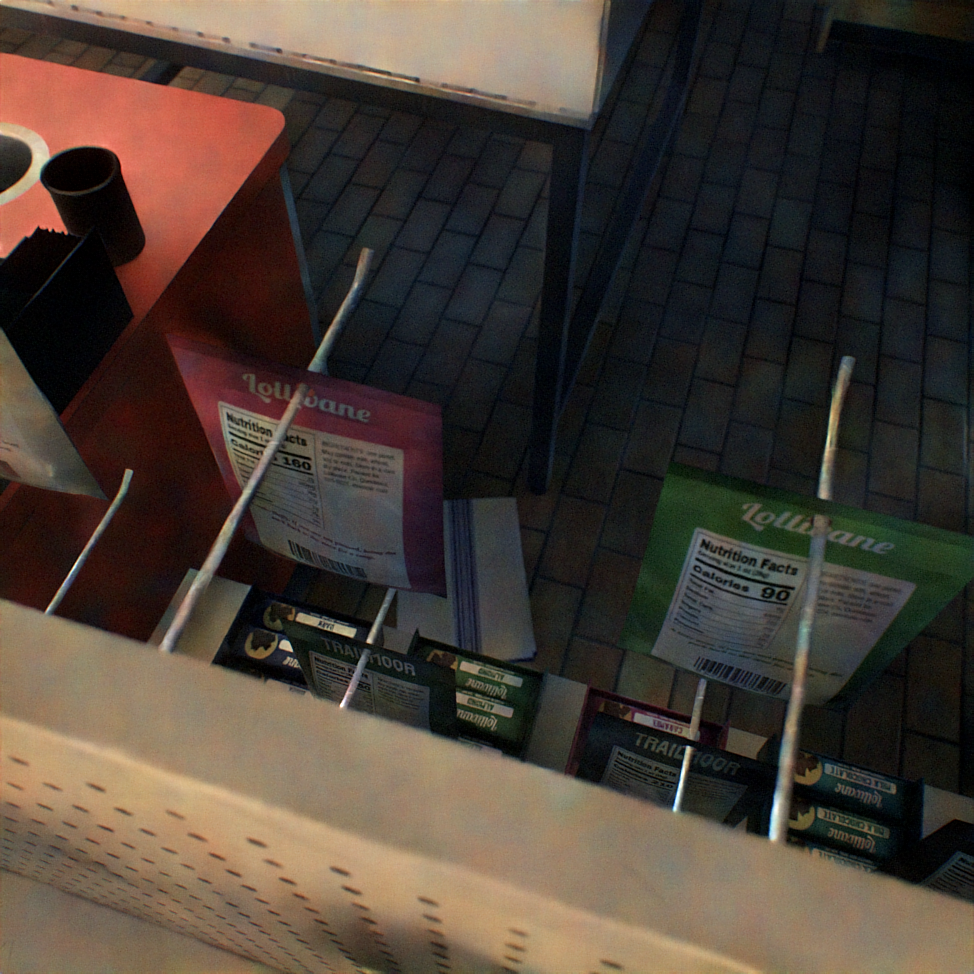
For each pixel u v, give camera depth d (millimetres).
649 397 2061
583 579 1794
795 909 193
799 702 317
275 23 1203
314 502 446
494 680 969
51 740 215
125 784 232
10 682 219
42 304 836
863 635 399
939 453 1980
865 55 2866
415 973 407
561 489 1915
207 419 430
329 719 215
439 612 1741
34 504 882
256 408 412
